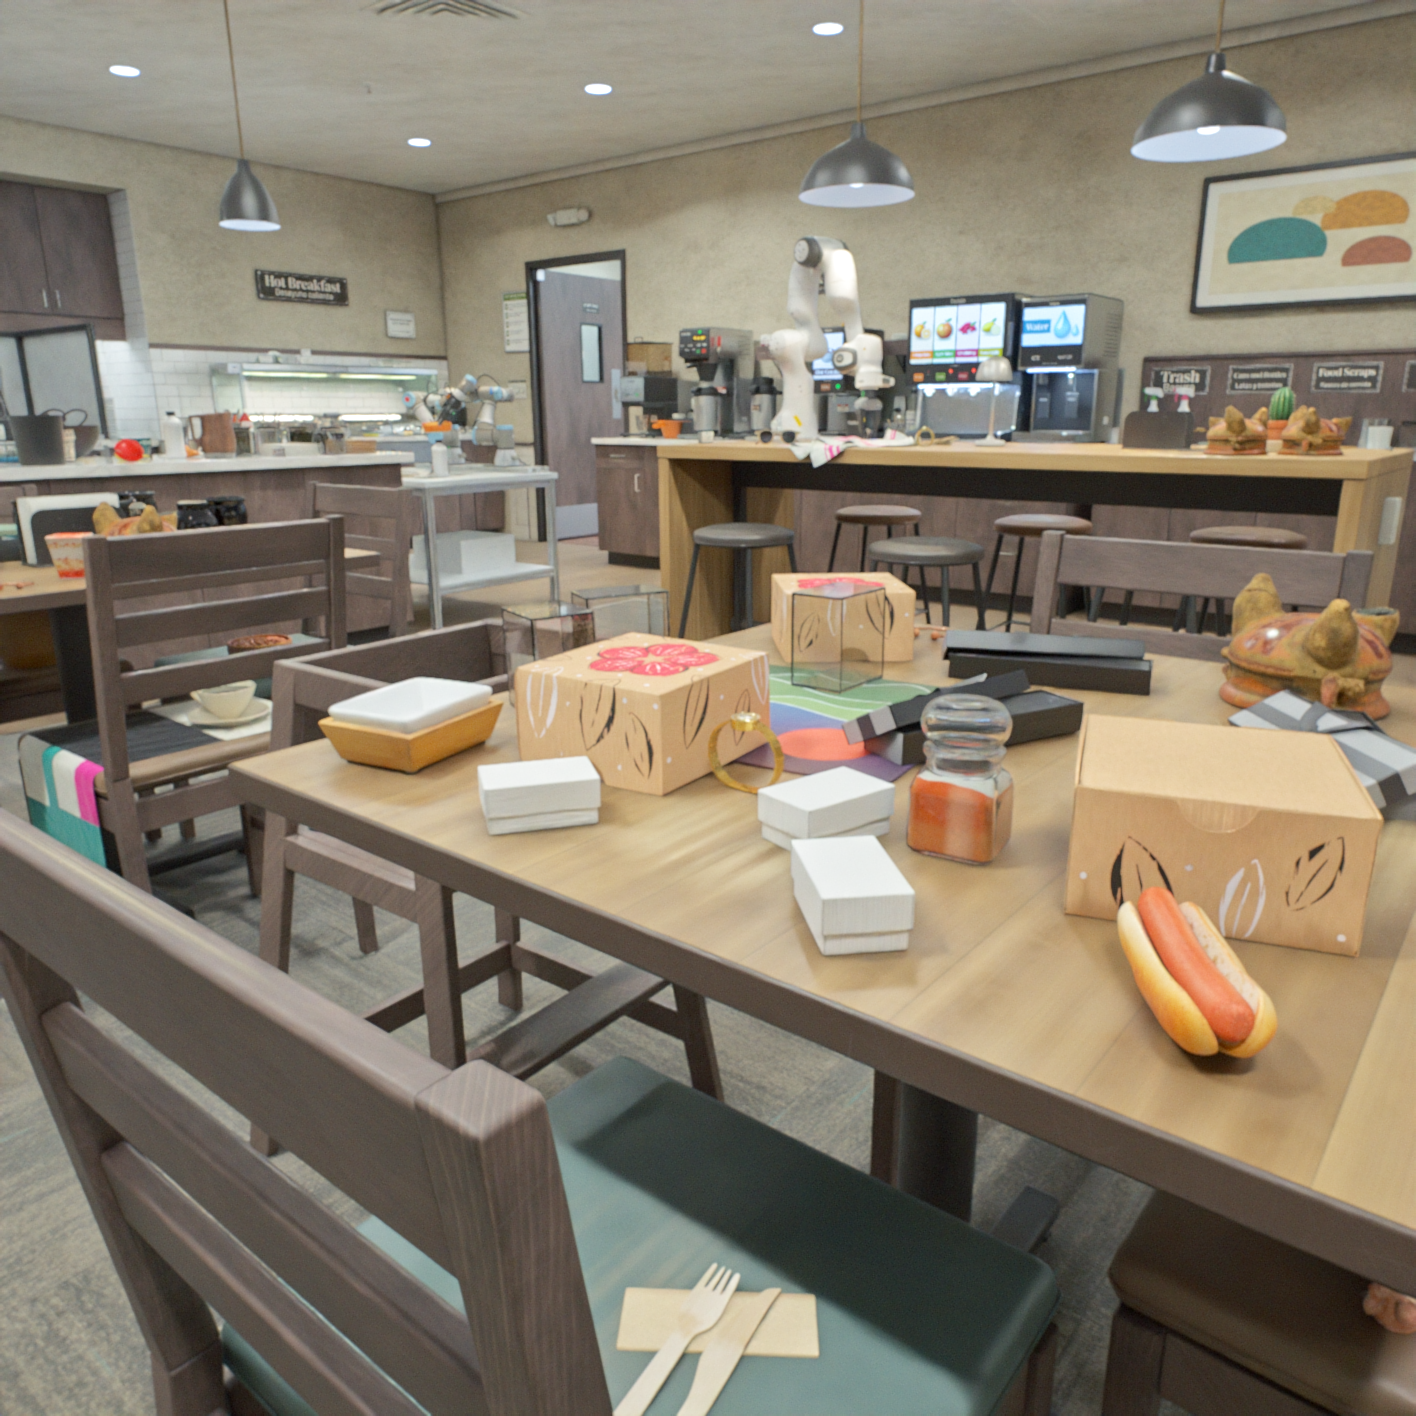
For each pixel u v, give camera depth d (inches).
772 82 226.59
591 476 354.09
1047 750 36.04
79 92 231.32
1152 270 213.79
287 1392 25.23
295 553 71.33
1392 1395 25.01
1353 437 197.36
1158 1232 29.66
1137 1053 19.05
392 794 32.14
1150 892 22.07
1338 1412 25.89
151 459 164.44
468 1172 10.71
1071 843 23.79
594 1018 54.87
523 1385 11.77
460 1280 11.85
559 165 302.07
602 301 345.37
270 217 170.52
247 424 280.74
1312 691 39.09
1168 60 204.18
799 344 153.44
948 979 21.56
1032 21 191.57
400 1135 11.74
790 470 152.94
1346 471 97.54
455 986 48.29
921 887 25.72
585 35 197.81
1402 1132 16.94
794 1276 28.21
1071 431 217.46
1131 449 122.67
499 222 325.71
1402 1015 20.20
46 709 95.25
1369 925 23.73
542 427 335.80
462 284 341.99
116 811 66.85
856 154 132.35
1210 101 106.17
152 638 65.72
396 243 332.83
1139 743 26.28
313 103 240.45
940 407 231.67
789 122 256.47
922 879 26.16
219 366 289.16
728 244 275.53
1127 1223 55.07
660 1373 25.17
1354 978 21.53
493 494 345.24
